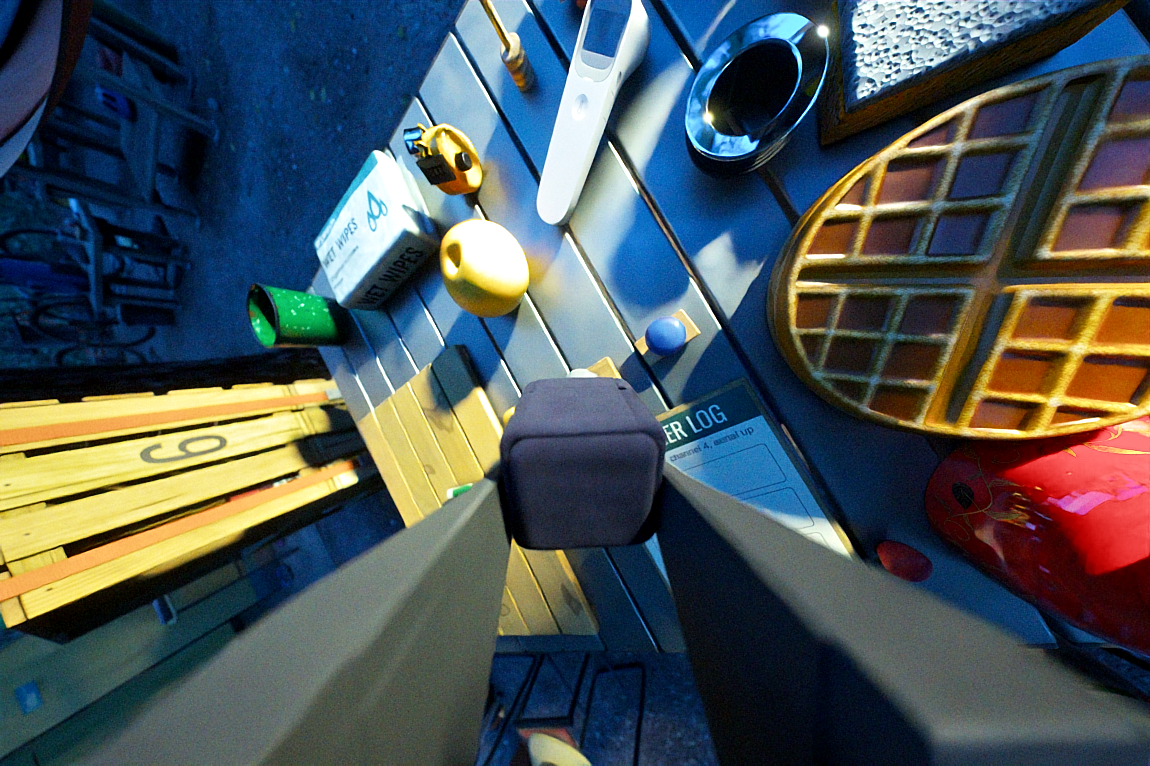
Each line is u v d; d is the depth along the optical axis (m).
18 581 0.316
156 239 2.331
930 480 0.161
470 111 0.247
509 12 0.218
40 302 2.732
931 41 0.116
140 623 2.105
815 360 0.146
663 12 0.181
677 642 0.252
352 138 1.308
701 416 0.204
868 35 0.123
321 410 0.654
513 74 0.211
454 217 0.275
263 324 0.348
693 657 0.061
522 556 0.298
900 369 0.134
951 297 0.123
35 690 1.738
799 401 0.182
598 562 0.274
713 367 0.200
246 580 2.603
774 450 0.188
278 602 3.047
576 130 0.182
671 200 0.193
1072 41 0.116
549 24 0.207
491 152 0.246
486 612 0.063
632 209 0.205
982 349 0.122
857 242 0.132
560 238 0.232
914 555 0.154
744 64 0.145
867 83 0.126
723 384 0.200
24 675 1.734
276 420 0.576
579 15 0.198
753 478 0.196
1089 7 0.102
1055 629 0.155
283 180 1.612
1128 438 0.113
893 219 0.126
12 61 0.457
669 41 0.178
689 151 0.164
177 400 0.479
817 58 0.128
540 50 0.213
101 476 0.389
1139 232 0.100
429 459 0.336
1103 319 0.107
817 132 0.157
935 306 0.126
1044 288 0.112
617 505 0.070
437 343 0.316
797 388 0.182
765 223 0.174
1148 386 0.105
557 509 0.070
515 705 1.168
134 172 1.965
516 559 0.302
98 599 0.549
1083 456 0.116
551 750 0.791
